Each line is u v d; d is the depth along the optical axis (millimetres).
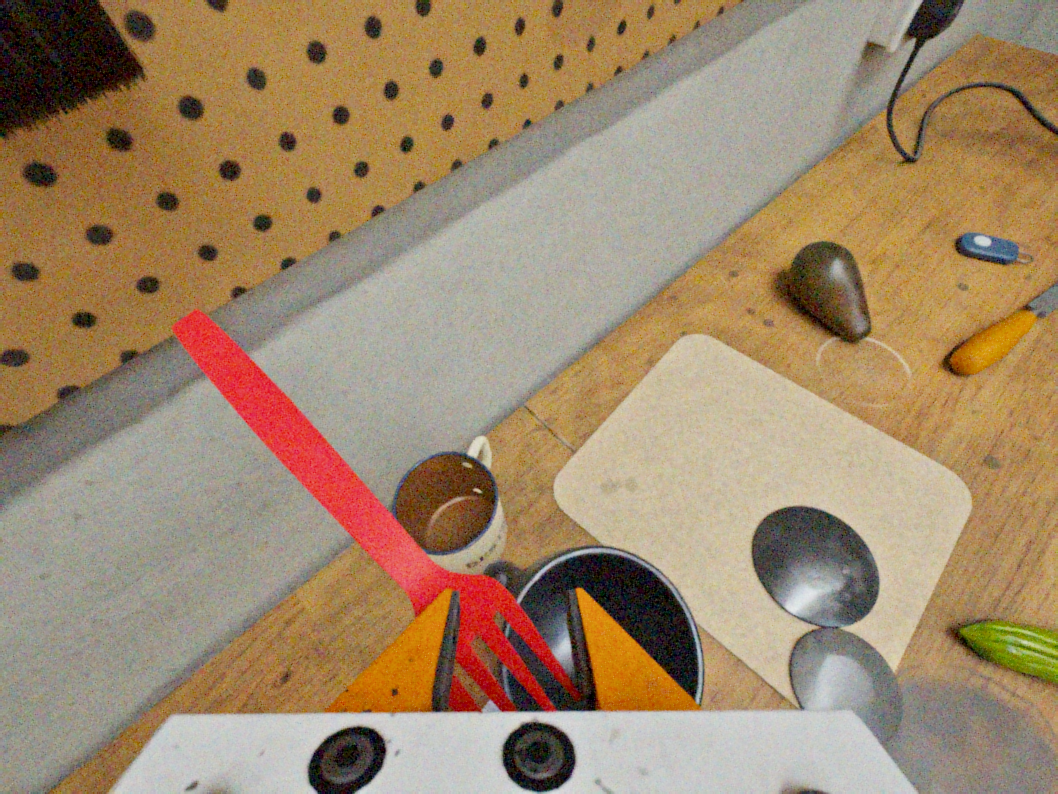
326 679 411
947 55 888
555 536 459
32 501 256
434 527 470
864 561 419
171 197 192
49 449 246
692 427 504
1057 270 579
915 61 788
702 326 576
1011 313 552
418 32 217
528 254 412
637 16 297
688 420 509
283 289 279
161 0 158
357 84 213
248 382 183
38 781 394
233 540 378
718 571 429
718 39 410
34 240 172
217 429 307
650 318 588
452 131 259
